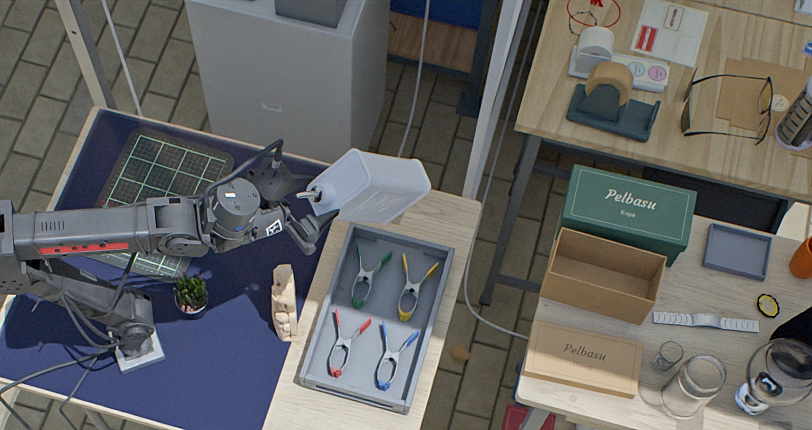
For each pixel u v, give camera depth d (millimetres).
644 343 1651
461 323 2491
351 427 1657
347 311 1713
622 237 1647
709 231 1710
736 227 1725
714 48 1855
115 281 1753
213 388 1682
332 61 2075
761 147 1780
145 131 1856
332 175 1453
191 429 1657
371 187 1432
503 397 2423
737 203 2094
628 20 1879
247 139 2444
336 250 1772
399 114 2707
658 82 1813
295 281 1750
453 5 2538
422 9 2583
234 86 2257
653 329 1660
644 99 1818
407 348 1688
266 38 2068
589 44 1765
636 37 1864
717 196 2097
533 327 1638
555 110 1811
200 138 1854
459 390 2435
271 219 1391
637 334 1657
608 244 1626
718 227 1715
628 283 1686
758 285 1686
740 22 1876
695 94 1820
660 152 1778
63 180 1826
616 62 1700
